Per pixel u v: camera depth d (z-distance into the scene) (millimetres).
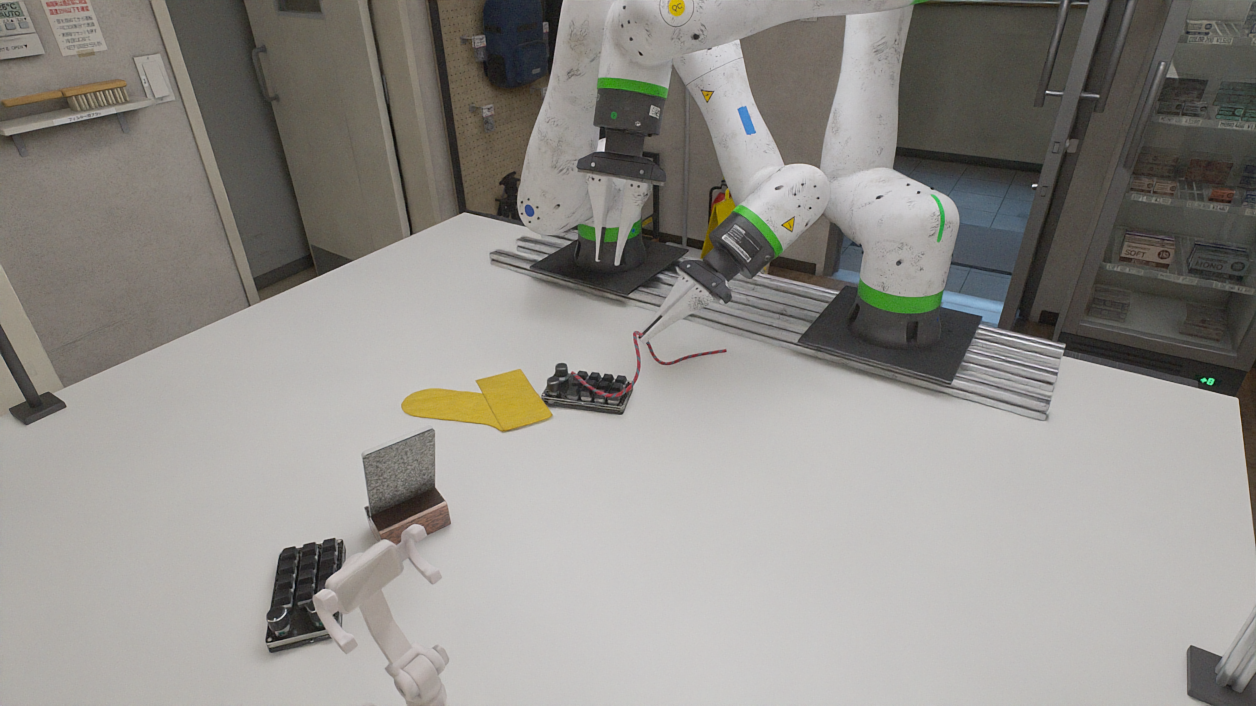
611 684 729
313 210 3362
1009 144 4763
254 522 943
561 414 1128
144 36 1875
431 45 2686
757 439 1061
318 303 1486
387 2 2527
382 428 1110
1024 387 1155
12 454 1082
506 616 804
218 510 964
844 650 754
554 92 1160
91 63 1791
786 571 847
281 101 3127
